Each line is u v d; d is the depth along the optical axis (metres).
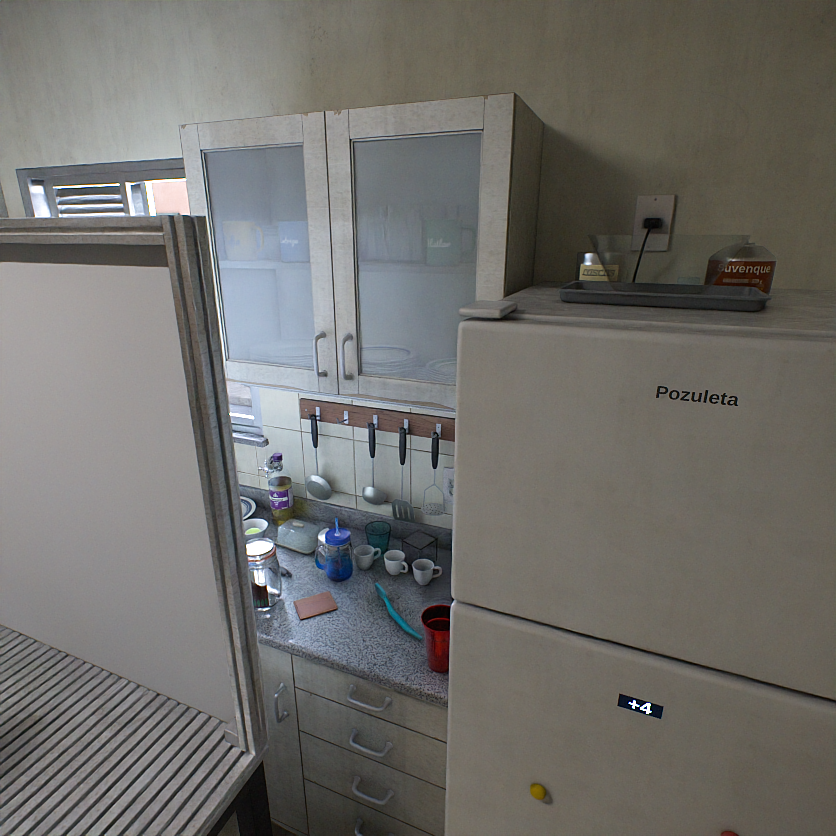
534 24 1.165
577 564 0.741
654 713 0.765
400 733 1.267
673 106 1.115
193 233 0.757
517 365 0.687
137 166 1.714
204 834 0.941
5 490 1.200
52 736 1.101
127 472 1.007
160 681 1.188
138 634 1.165
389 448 1.648
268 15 1.385
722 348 0.591
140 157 1.680
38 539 1.208
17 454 1.136
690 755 0.764
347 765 1.382
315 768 1.440
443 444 1.570
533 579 0.776
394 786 1.335
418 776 1.289
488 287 1.071
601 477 0.689
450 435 1.539
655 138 1.144
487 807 0.958
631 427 0.655
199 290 0.782
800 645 0.657
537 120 1.144
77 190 1.904
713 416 0.616
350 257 1.168
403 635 1.309
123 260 0.846
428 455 1.601
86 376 0.969
